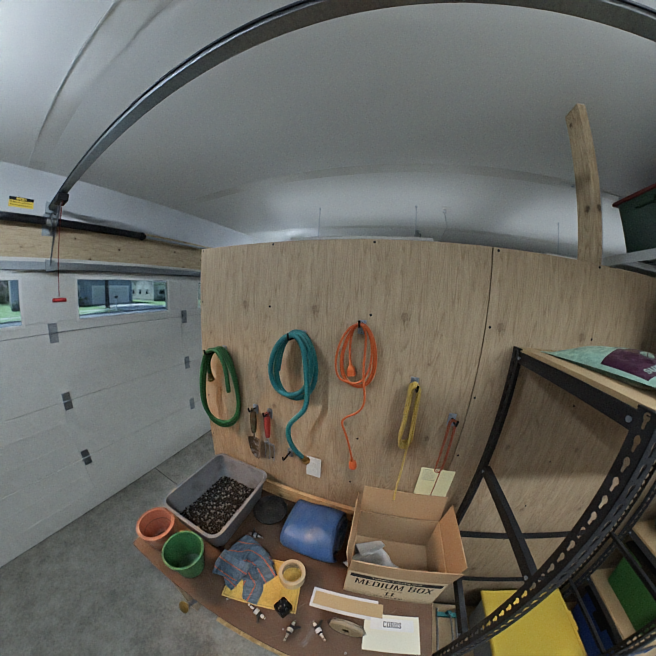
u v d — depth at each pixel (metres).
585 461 0.500
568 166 0.674
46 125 0.424
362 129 0.840
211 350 0.862
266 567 0.575
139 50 0.319
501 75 0.395
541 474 0.570
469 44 0.330
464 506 0.620
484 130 0.677
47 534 0.666
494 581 0.660
